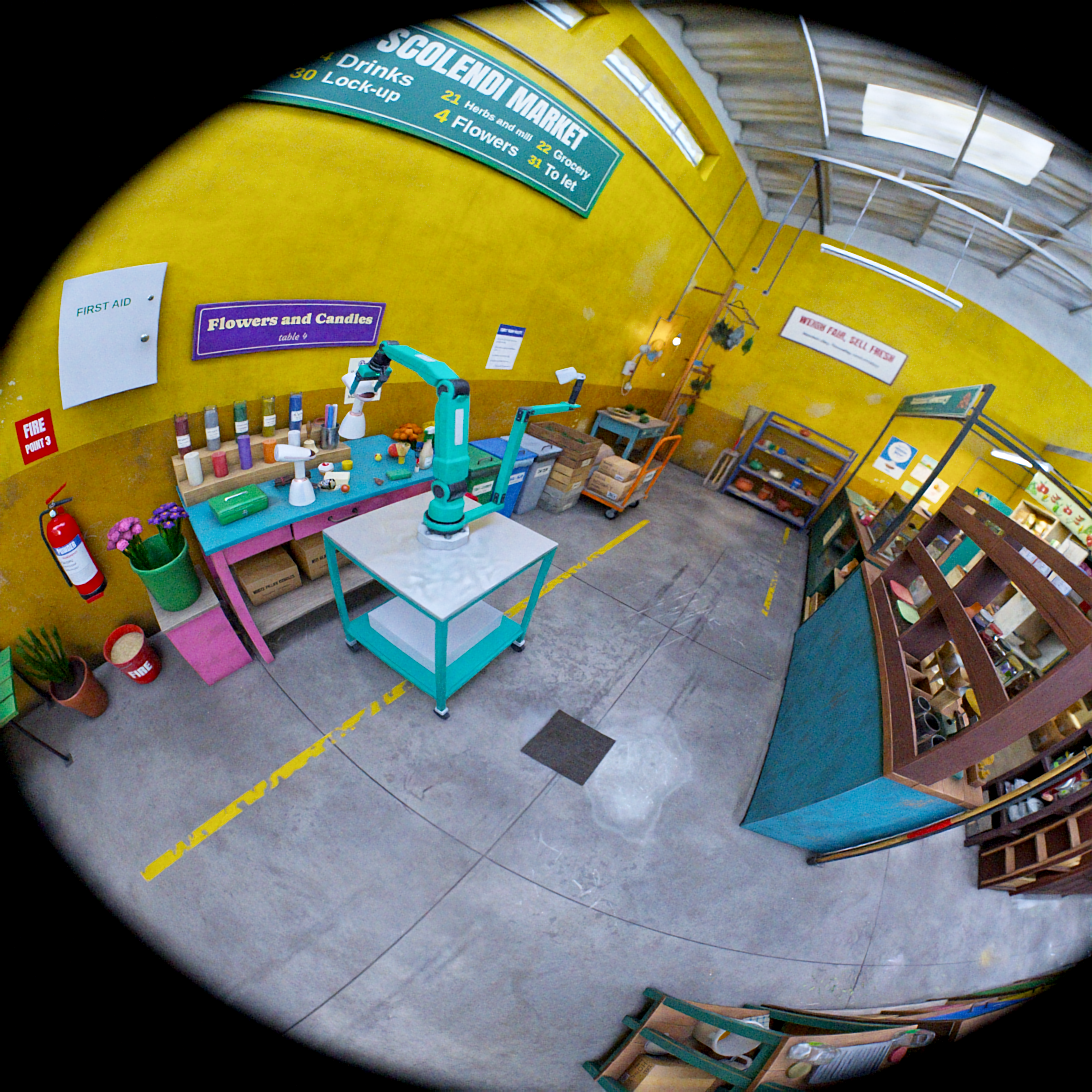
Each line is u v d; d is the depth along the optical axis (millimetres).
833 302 3431
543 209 1328
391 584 956
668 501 4103
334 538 1003
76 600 488
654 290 2798
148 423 612
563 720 1559
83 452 394
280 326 863
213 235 350
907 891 961
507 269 1552
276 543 1020
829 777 1078
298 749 968
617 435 4427
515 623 1696
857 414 4032
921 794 809
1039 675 593
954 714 1120
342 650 1423
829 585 2937
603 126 924
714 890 984
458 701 1461
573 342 2535
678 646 2224
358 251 874
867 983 463
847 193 2013
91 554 511
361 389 1003
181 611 782
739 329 2745
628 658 2019
